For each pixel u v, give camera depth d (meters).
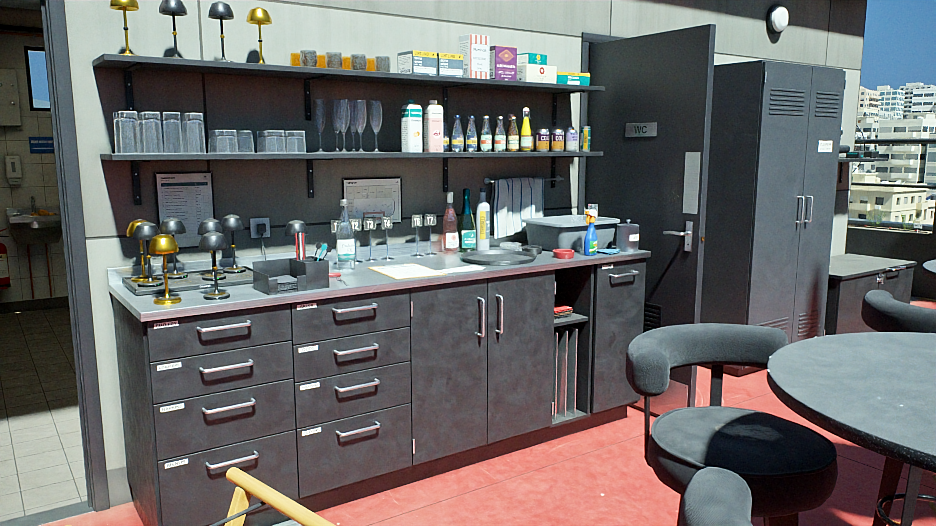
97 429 2.850
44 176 6.350
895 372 1.380
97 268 2.784
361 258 3.415
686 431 1.687
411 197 3.542
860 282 5.087
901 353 1.507
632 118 3.845
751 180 4.356
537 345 3.346
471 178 3.732
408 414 2.985
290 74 2.955
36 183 6.323
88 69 2.675
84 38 2.653
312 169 3.218
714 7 4.638
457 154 3.340
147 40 2.774
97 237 2.771
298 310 2.642
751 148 4.336
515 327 3.254
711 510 0.915
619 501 2.980
